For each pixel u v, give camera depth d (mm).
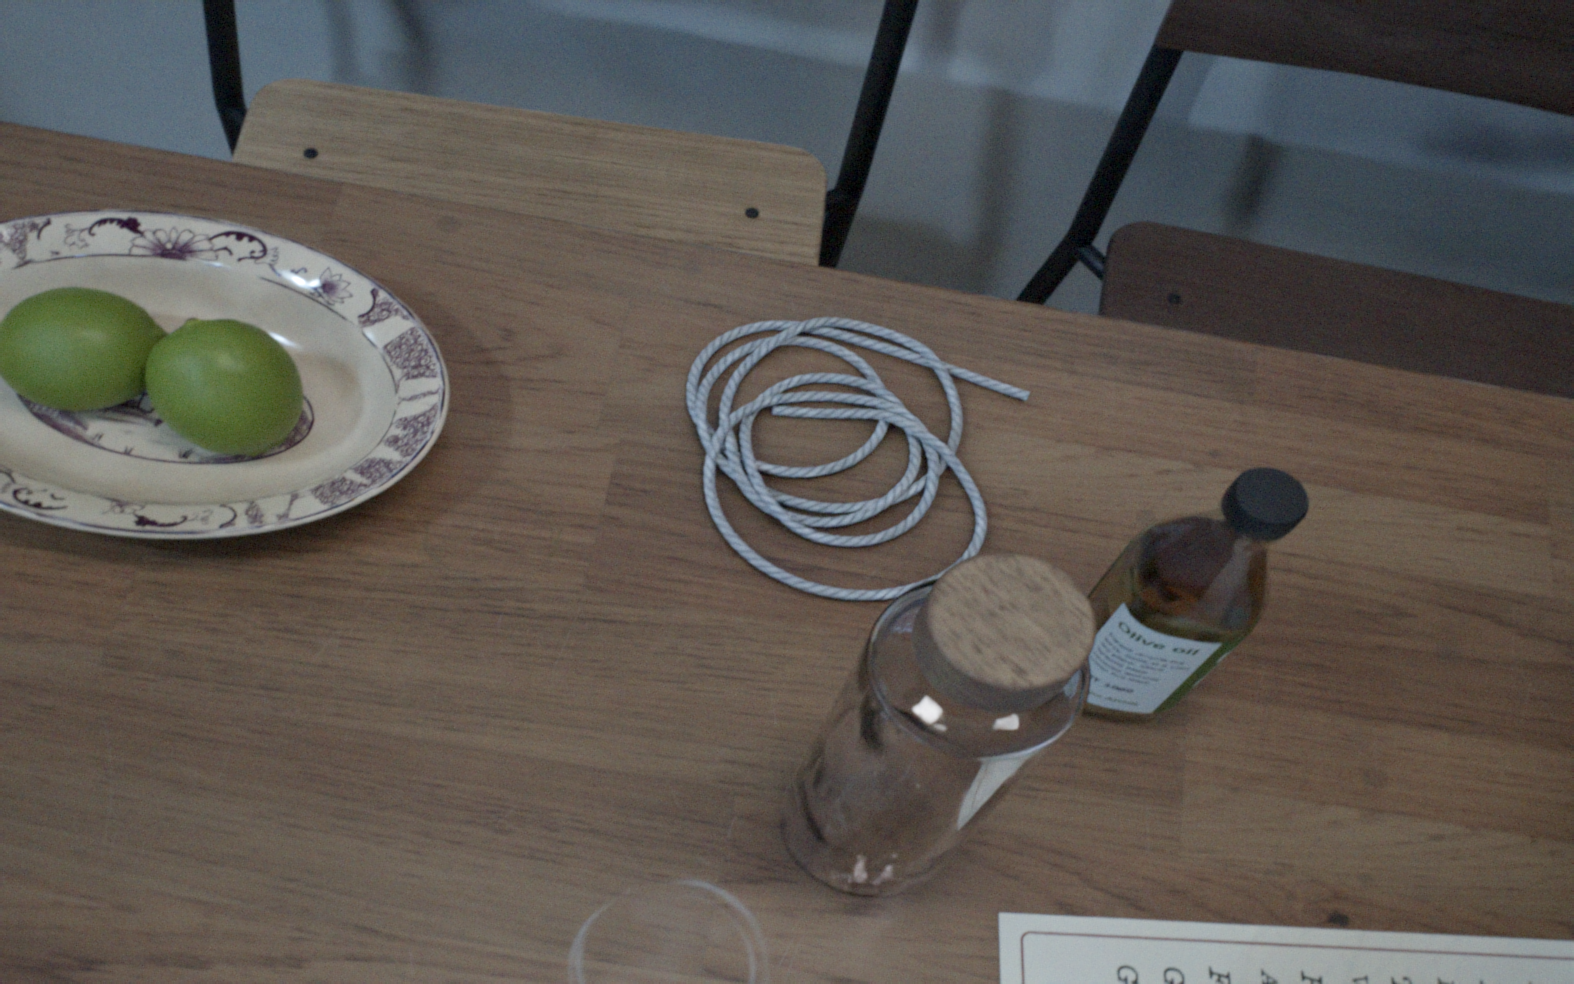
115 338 823
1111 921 812
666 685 839
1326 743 871
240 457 859
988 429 933
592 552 868
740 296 952
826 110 1484
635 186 1344
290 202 943
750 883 799
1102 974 799
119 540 838
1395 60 1232
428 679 825
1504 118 1399
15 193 923
